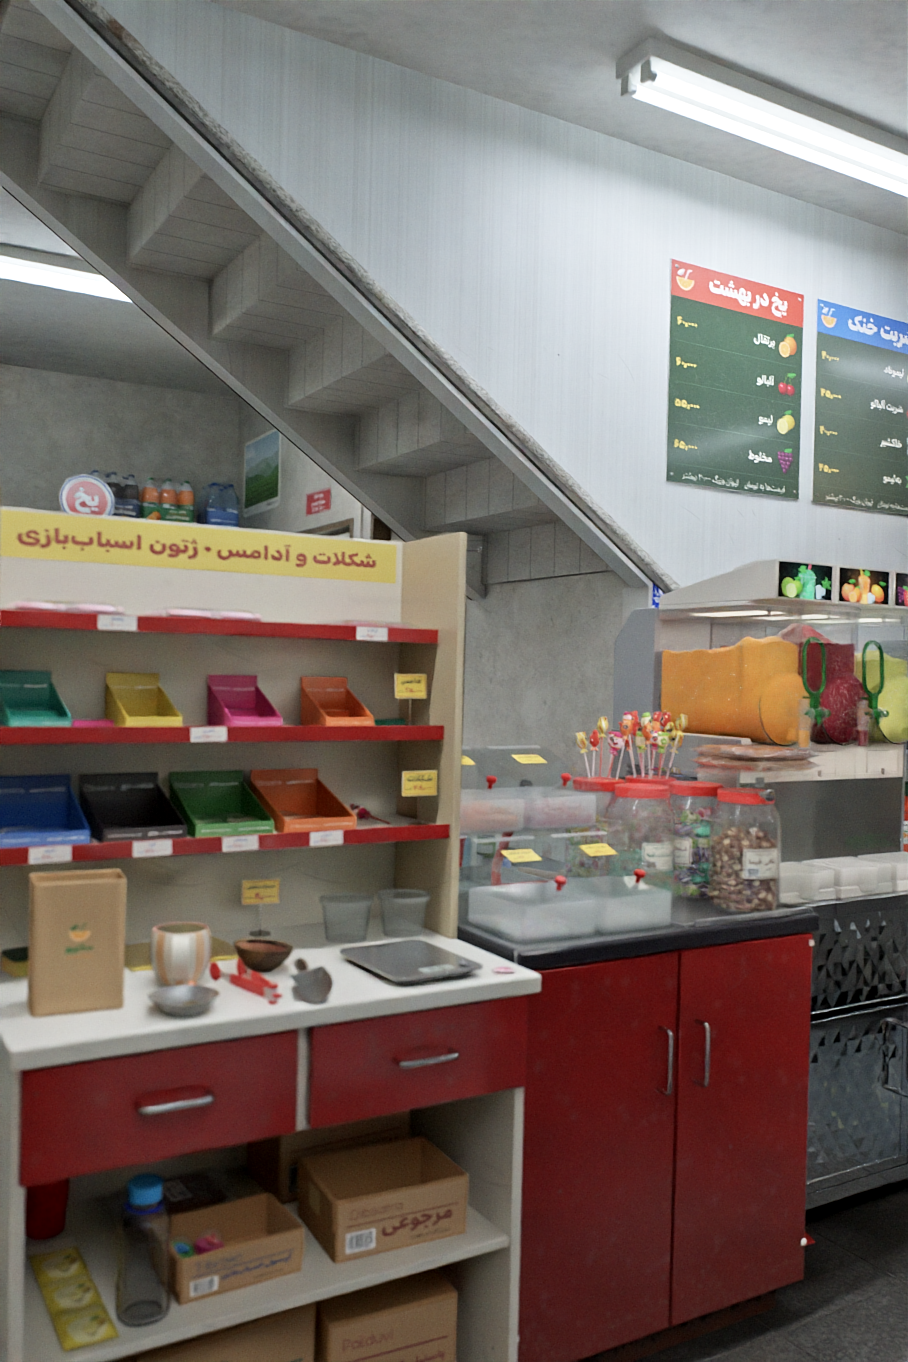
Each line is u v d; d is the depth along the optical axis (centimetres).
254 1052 163.4
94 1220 192.4
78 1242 185.0
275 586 216.7
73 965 160.7
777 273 354.1
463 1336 202.2
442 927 213.7
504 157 301.5
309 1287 173.1
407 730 210.4
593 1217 208.0
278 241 276.9
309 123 272.8
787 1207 234.1
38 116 321.6
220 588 211.1
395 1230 184.8
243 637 213.6
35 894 158.4
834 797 278.0
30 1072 147.6
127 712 201.2
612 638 344.0
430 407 335.2
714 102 283.0
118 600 201.5
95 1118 152.0
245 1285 172.6
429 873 218.5
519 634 388.5
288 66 269.8
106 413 605.2
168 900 207.1
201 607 209.3
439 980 182.8
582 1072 206.1
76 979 160.9
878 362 378.2
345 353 326.1
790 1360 222.7
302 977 177.2
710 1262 223.2
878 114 303.7
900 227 378.4
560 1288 204.4
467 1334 201.0
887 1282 252.6
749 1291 228.9
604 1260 209.5
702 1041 221.1
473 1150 200.3
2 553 191.4
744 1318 236.6
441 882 214.4
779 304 354.1
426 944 199.4
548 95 297.9
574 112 306.5
